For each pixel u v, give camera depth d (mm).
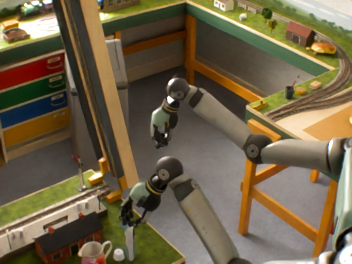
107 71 1787
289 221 2798
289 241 3128
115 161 2002
